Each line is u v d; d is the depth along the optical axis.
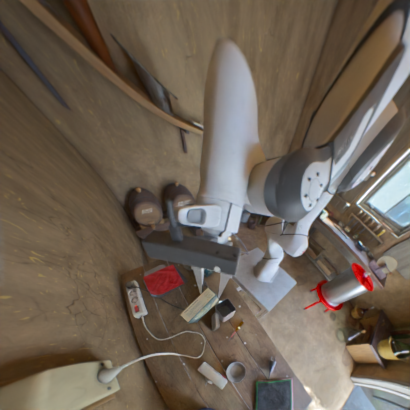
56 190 0.384
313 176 0.115
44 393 0.136
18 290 0.187
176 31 0.742
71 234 0.327
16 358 0.156
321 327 1.645
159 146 0.912
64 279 0.246
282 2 0.890
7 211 0.247
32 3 0.566
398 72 0.155
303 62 1.064
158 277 0.583
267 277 0.765
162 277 0.588
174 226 0.108
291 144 1.455
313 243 2.170
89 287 0.312
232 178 0.141
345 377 1.391
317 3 0.980
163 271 0.603
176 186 1.116
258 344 0.563
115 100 0.745
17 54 0.663
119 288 0.520
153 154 0.930
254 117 0.109
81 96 0.718
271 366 0.506
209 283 0.642
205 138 0.113
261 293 0.758
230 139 0.108
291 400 0.476
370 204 1.207
